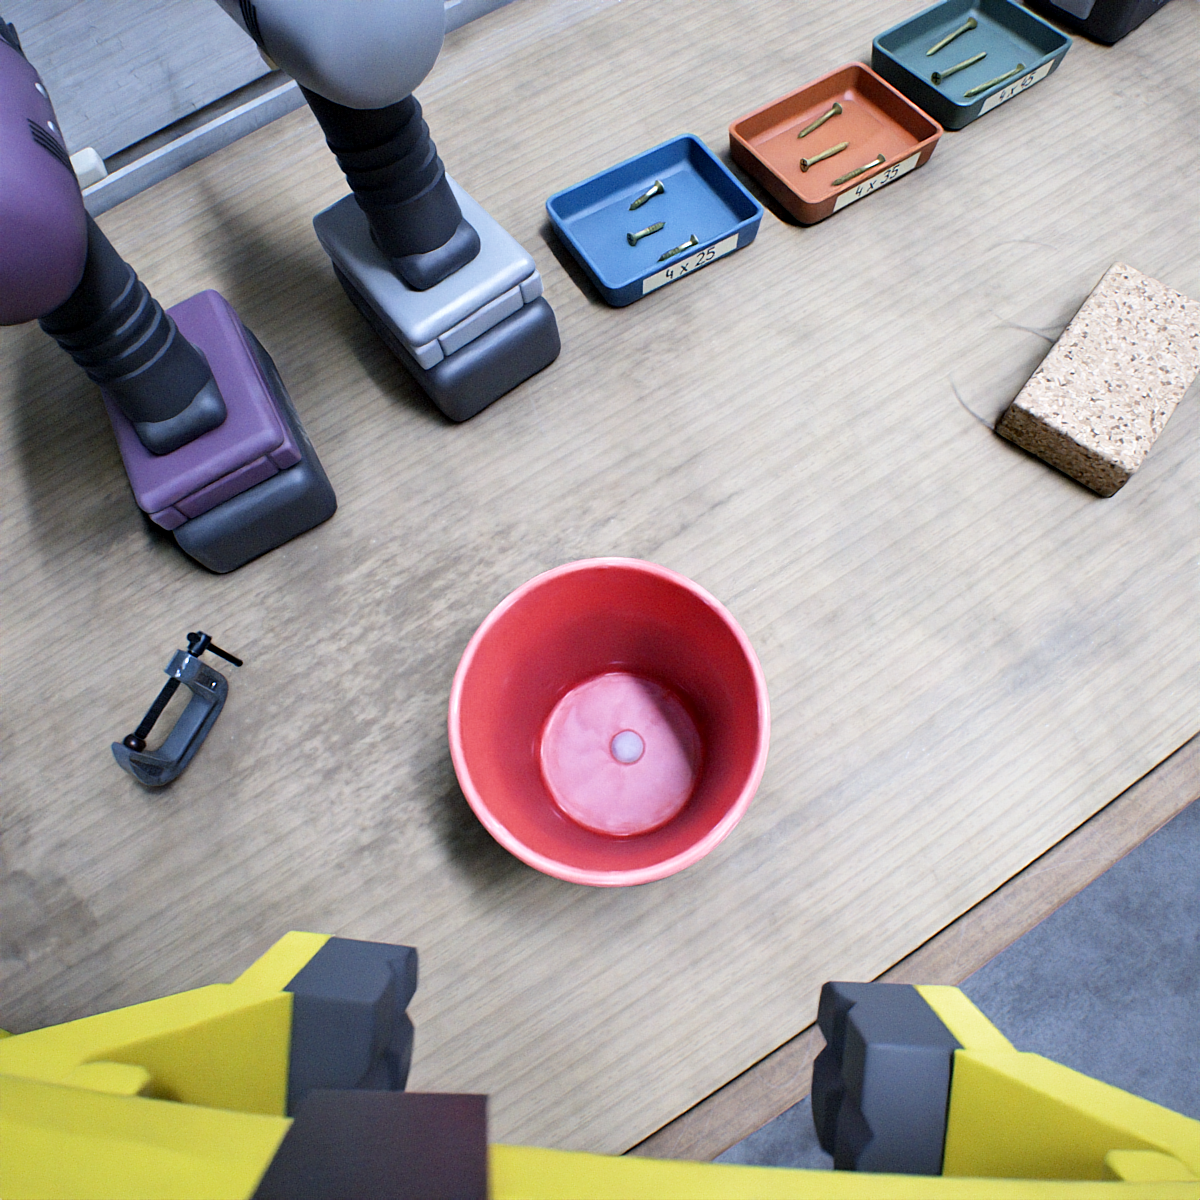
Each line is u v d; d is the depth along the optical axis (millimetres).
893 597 364
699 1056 305
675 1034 308
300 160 507
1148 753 328
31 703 387
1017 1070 67
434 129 505
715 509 388
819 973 311
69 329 292
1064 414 357
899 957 311
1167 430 380
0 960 342
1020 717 339
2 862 359
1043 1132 63
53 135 246
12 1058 55
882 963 310
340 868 344
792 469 392
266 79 510
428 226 346
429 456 415
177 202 506
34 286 239
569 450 408
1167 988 1031
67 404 453
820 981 310
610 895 330
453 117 507
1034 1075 66
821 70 492
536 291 385
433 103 515
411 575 391
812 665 356
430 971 325
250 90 510
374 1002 73
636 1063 306
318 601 391
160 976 334
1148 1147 55
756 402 408
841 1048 81
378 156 315
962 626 356
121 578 407
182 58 468
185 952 337
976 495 378
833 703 349
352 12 235
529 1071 308
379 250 379
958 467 384
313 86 255
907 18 504
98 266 284
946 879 319
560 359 429
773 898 323
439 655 375
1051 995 1045
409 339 363
